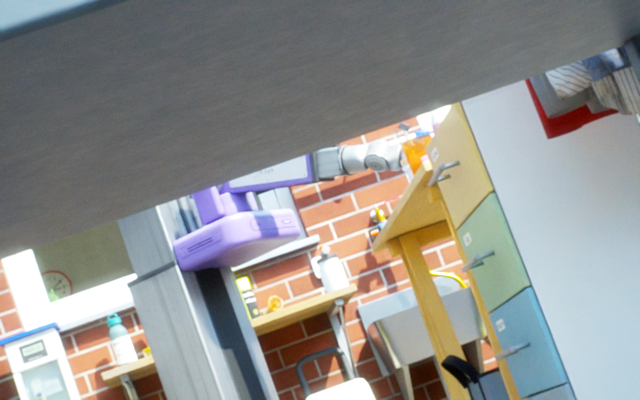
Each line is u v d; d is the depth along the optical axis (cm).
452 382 438.8
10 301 636.9
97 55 84.1
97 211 122.6
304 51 98.6
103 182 113.6
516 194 297.7
